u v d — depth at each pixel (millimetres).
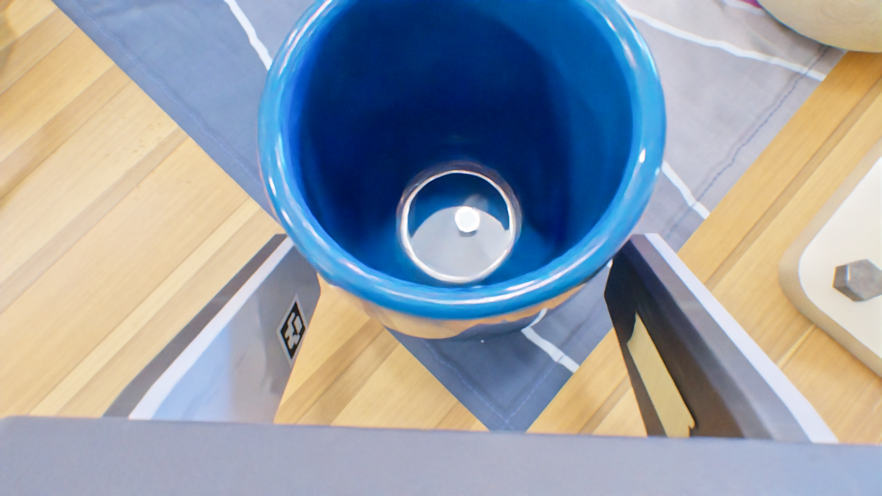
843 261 143
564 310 157
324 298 162
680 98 169
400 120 134
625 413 150
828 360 151
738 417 51
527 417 151
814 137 165
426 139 149
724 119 167
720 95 168
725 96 168
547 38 90
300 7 183
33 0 190
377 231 149
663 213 161
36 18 188
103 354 161
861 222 146
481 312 63
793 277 149
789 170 163
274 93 71
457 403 153
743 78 169
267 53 178
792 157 164
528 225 151
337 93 98
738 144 165
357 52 92
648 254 85
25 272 168
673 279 77
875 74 168
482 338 86
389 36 94
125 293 165
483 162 155
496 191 155
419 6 87
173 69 179
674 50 173
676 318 68
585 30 77
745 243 159
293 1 183
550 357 154
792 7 152
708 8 175
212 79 177
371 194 146
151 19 185
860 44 153
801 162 163
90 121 178
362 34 87
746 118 166
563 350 154
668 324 69
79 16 186
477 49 106
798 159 164
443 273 151
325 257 65
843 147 164
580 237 108
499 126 141
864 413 147
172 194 171
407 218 155
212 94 176
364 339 158
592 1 71
